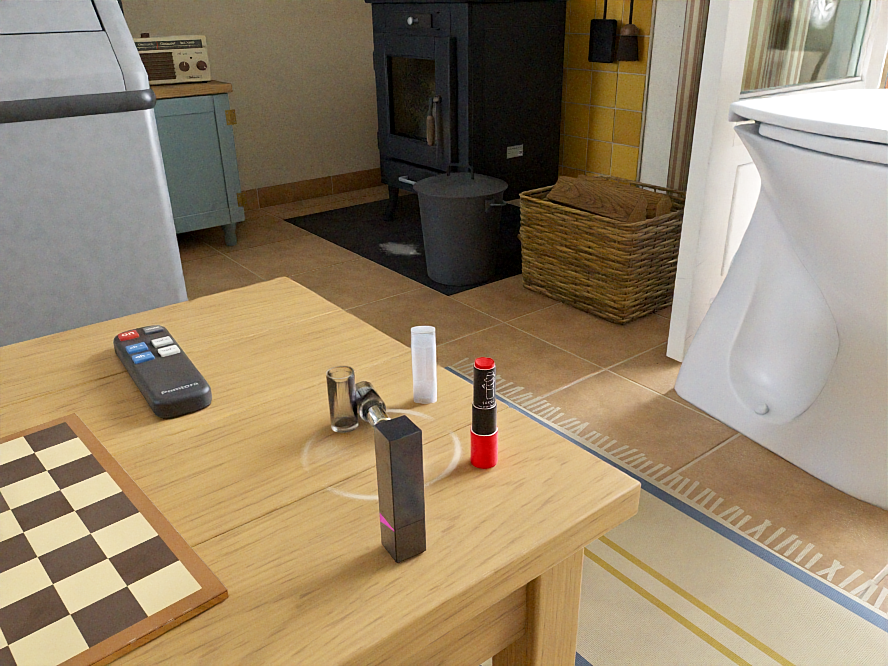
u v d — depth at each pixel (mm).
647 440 1350
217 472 531
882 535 1106
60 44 1080
